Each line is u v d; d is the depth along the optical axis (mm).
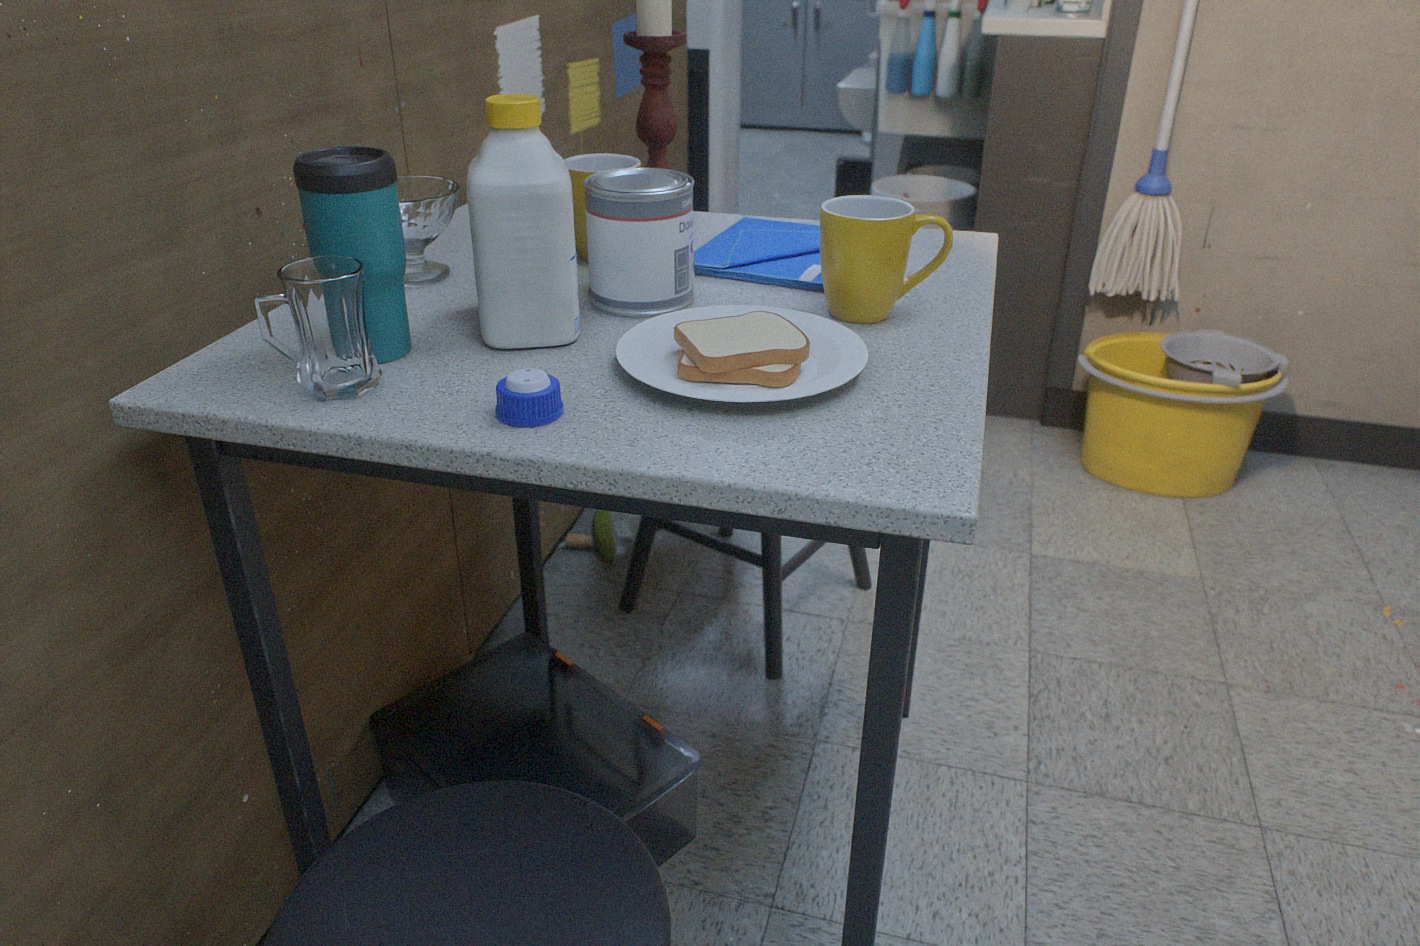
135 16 880
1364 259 2142
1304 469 2305
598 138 1913
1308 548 2025
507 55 1529
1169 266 2167
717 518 808
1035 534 2067
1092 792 1471
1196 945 1256
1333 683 1676
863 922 963
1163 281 2185
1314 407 2304
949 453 781
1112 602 1868
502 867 806
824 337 952
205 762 1091
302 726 1082
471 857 815
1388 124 2023
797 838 1397
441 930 758
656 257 1006
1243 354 2200
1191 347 2239
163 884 1054
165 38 914
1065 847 1385
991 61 3011
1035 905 1305
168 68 922
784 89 5540
